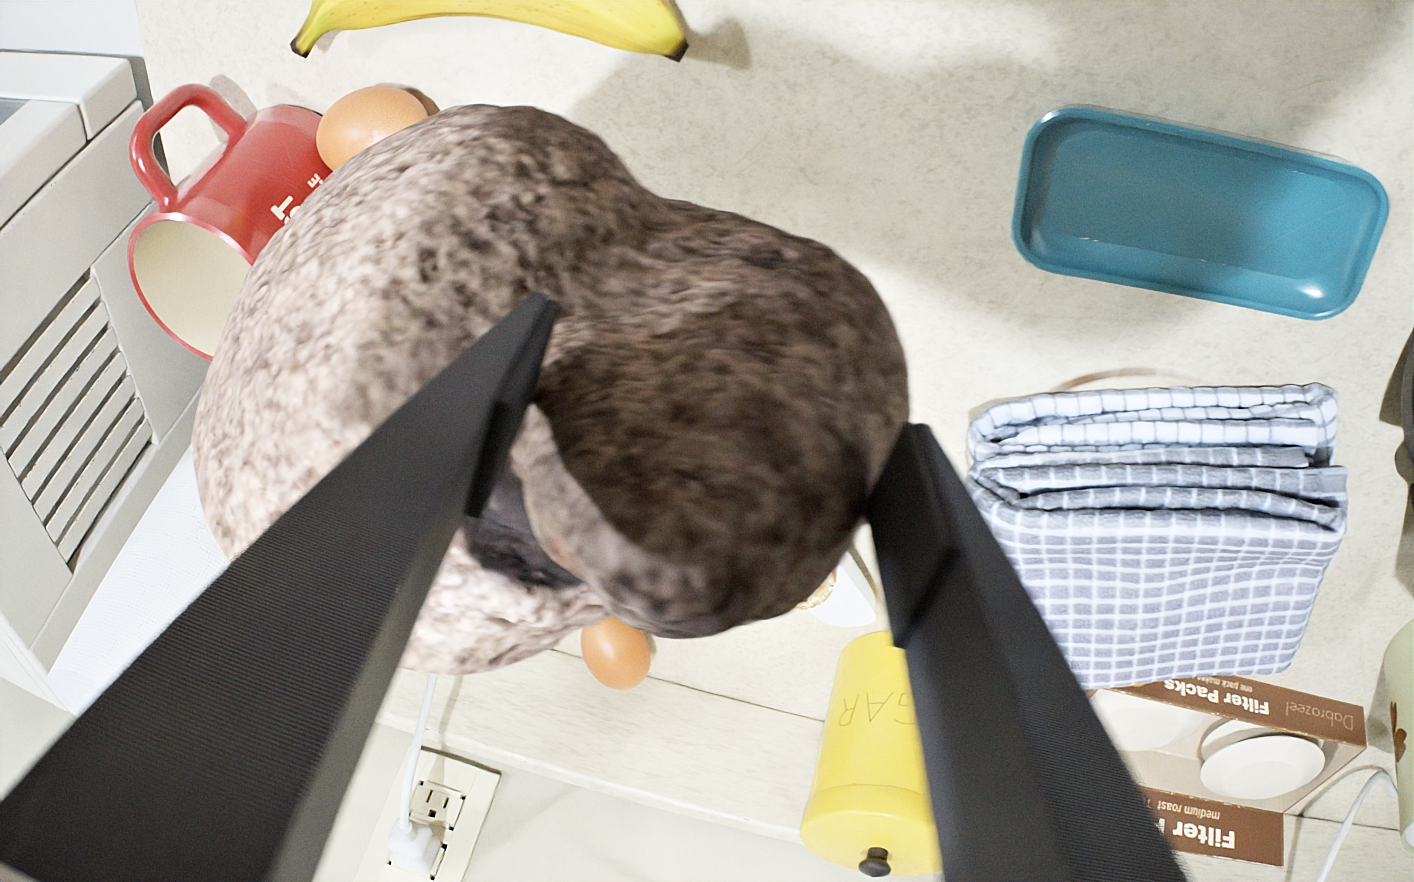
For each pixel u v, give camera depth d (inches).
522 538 6.38
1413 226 13.51
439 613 6.29
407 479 3.34
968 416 19.04
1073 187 14.79
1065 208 15.09
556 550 5.06
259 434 6.01
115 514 23.21
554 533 4.98
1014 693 3.46
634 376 5.33
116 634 16.86
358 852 25.70
